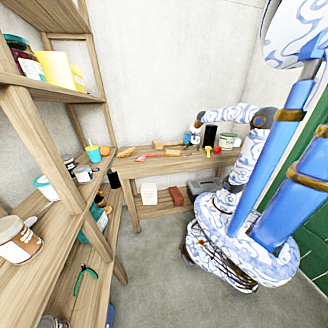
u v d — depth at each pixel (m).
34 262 0.257
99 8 0.643
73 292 0.487
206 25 0.783
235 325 0.627
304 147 0.712
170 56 0.831
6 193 0.399
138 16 0.695
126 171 0.746
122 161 0.786
